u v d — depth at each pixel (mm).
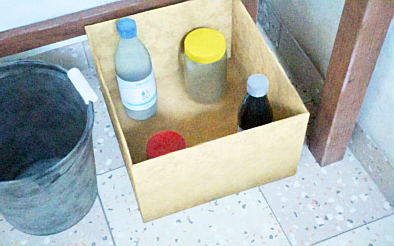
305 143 968
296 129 816
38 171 943
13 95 846
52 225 843
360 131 898
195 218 884
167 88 1052
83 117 834
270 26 1105
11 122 877
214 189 873
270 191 911
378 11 667
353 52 715
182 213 890
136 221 884
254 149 820
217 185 866
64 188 773
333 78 787
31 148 932
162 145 847
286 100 860
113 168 948
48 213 805
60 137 923
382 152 874
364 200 896
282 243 854
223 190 886
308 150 959
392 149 843
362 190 908
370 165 905
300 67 1033
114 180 933
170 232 870
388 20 689
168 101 1032
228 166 833
